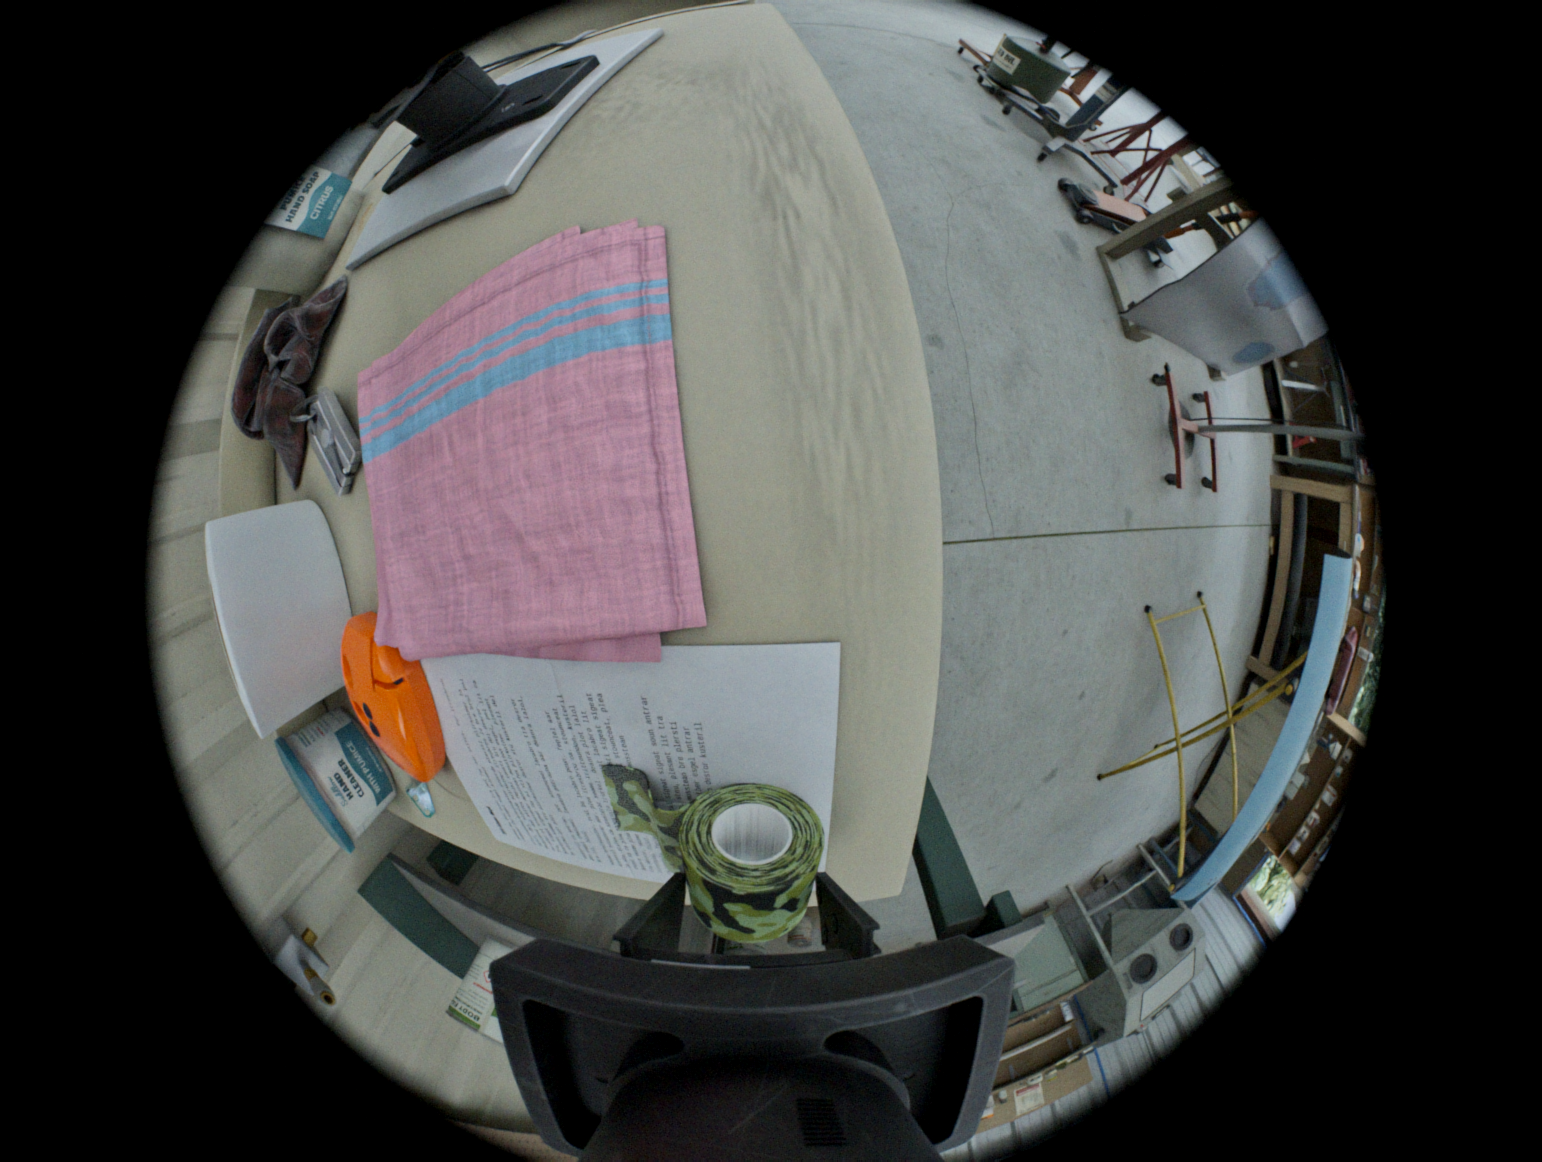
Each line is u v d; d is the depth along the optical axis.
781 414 0.109
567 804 0.159
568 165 0.075
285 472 0.117
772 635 0.128
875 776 0.143
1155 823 1.365
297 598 0.094
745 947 0.977
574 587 0.116
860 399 0.106
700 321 0.101
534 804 0.162
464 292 0.089
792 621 0.126
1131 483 0.849
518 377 0.098
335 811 0.106
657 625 0.118
